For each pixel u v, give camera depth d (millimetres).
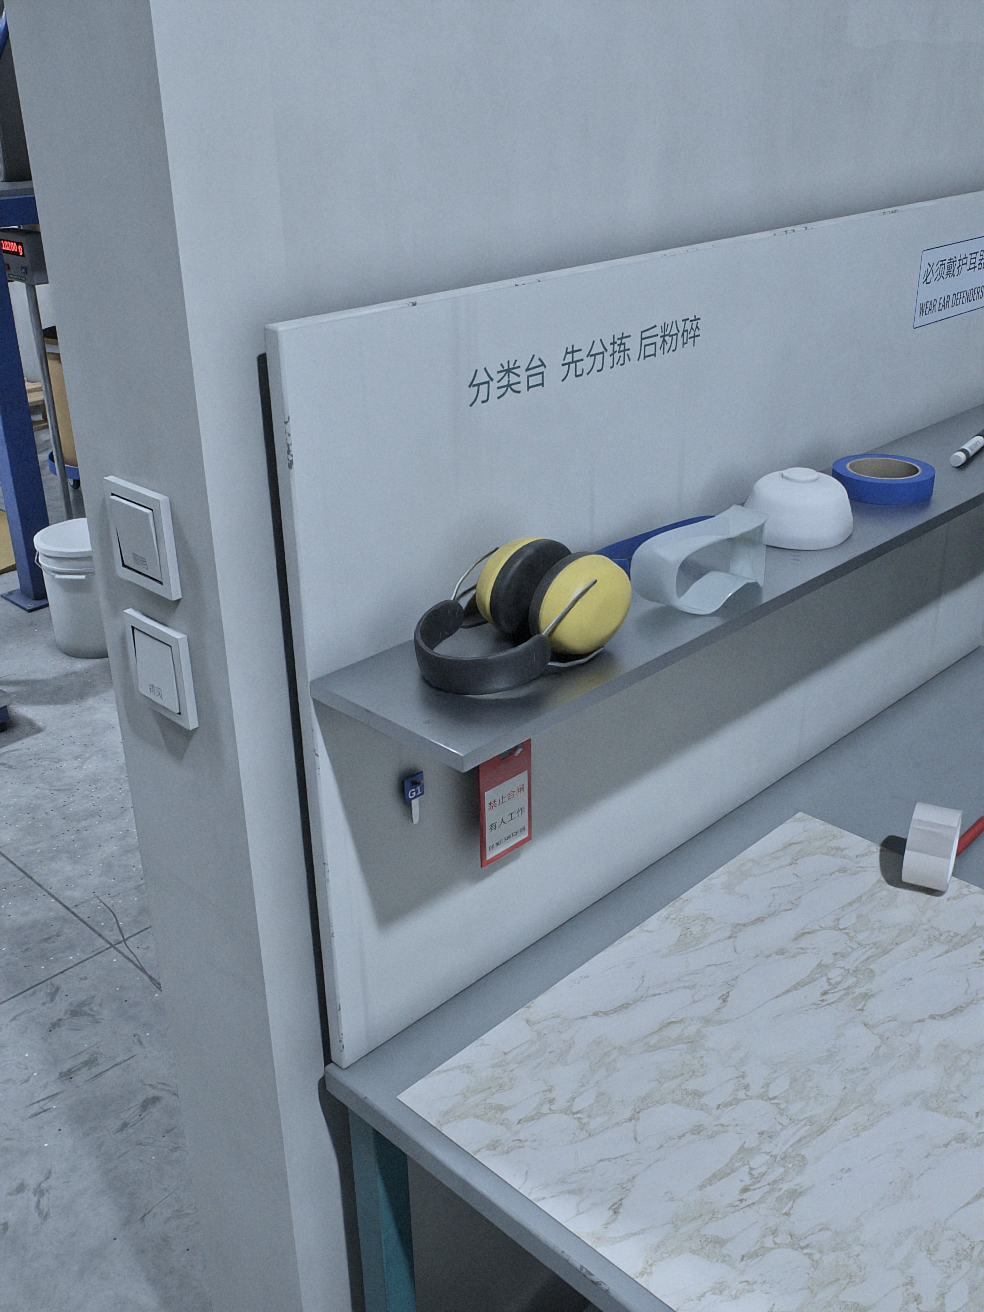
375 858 1183
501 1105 1194
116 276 980
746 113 1318
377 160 1010
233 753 1088
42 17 940
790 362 1437
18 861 2990
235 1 887
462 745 961
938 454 1601
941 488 1481
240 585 1034
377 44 979
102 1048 2425
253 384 988
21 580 4393
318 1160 1315
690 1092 1205
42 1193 2120
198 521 1009
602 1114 1182
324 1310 1396
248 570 1036
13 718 3631
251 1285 1454
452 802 1239
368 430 1030
